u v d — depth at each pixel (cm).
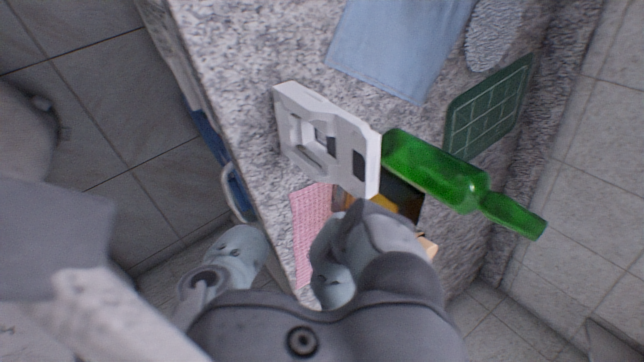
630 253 73.9
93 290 5.7
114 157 114.8
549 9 59.8
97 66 99.8
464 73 53.8
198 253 147.9
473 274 115.5
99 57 99.0
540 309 106.5
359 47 38.6
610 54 58.8
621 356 85.0
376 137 27.8
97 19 94.5
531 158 79.3
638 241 71.2
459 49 50.0
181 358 6.5
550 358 100.9
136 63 105.3
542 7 58.1
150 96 112.2
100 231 5.9
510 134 76.3
